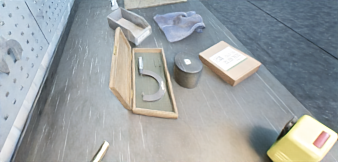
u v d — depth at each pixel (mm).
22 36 464
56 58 646
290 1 1664
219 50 486
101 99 484
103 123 425
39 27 564
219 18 1735
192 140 347
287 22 1456
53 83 582
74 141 406
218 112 377
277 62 1183
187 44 574
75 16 965
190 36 602
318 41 1229
